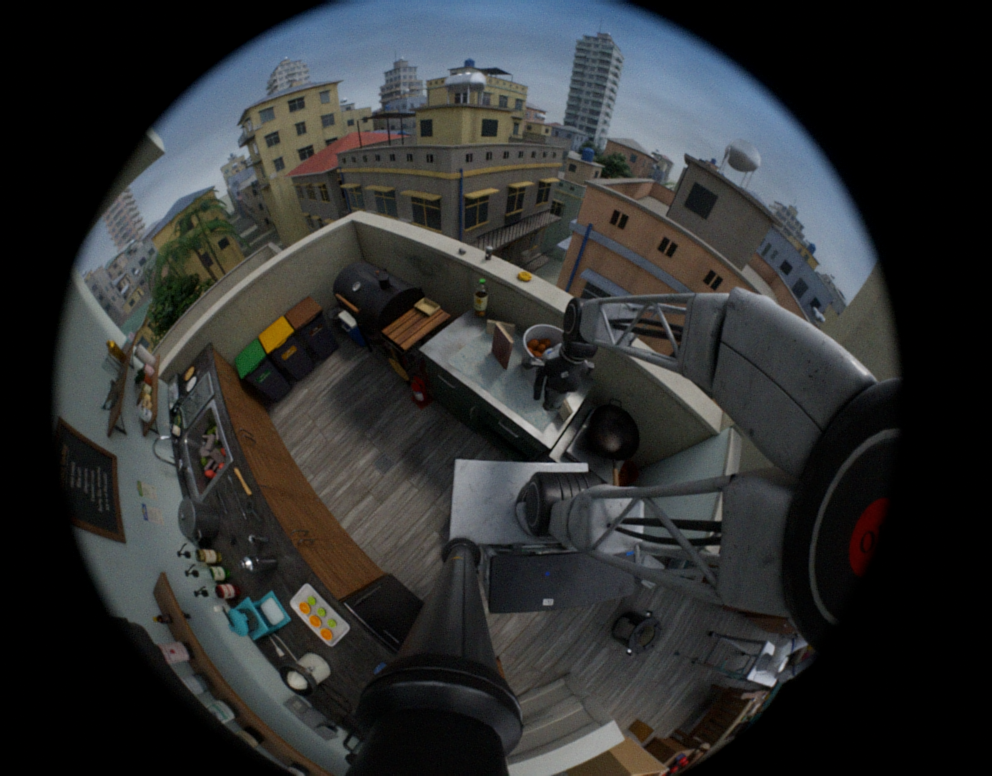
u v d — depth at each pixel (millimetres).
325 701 424
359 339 2352
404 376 1764
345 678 534
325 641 609
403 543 1636
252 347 1720
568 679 1036
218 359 1438
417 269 1890
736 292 92
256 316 1696
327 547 1137
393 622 900
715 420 998
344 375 2295
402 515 1737
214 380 1193
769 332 70
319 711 350
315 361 2365
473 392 1372
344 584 942
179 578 364
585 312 350
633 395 1323
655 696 782
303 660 490
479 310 1569
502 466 600
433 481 1878
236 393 1479
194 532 590
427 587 1488
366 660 608
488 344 1511
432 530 1699
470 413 1571
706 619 1154
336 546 1240
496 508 551
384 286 1446
